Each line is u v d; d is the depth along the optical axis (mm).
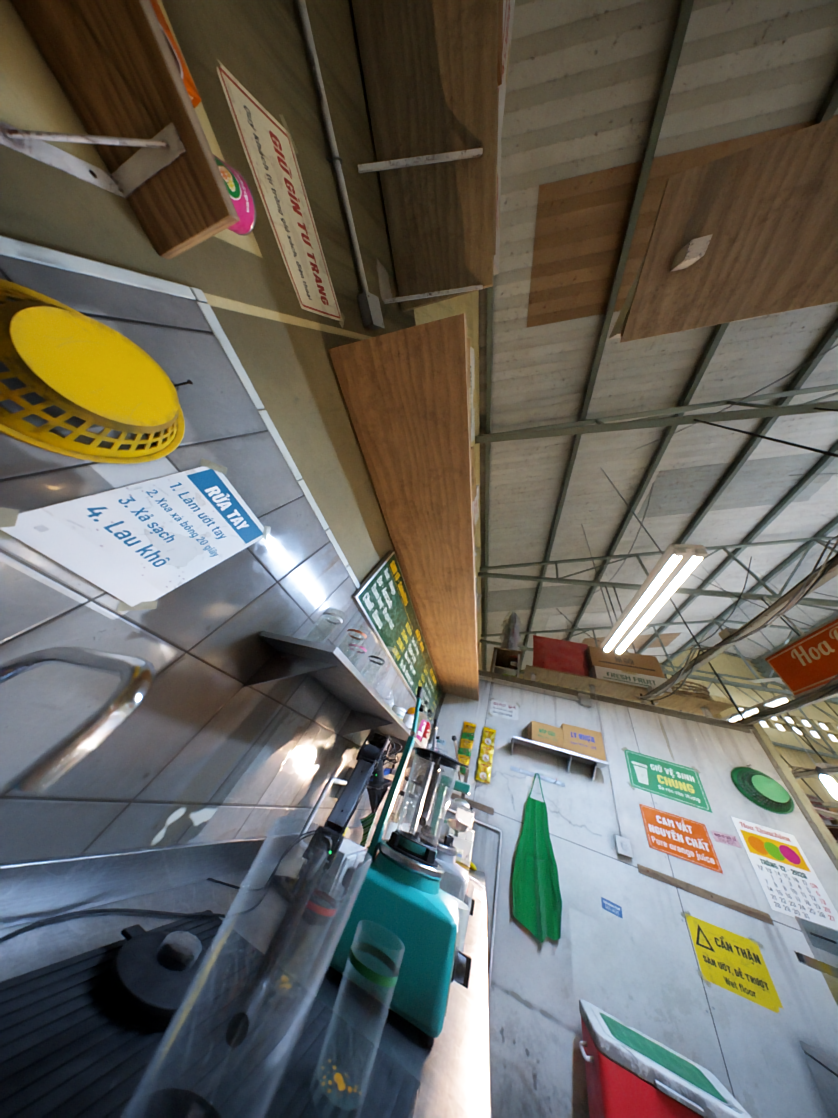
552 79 1652
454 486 950
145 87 298
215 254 479
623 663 2790
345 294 798
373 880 551
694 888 1598
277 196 569
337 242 745
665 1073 1029
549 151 1825
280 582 689
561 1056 1256
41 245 316
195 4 416
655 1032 1272
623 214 2016
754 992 1318
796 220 659
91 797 406
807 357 2630
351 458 919
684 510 3965
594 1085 1083
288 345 639
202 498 497
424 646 1939
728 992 1328
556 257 2173
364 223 840
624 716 2438
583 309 2395
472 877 1511
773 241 687
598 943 1490
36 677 344
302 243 638
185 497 471
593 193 1950
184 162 331
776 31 1542
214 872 596
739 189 651
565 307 2388
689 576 5063
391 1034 398
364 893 535
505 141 1803
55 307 273
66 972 312
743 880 1601
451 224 897
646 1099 996
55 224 323
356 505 980
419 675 1907
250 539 596
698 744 2189
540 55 1592
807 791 5299
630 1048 1089
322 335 734
